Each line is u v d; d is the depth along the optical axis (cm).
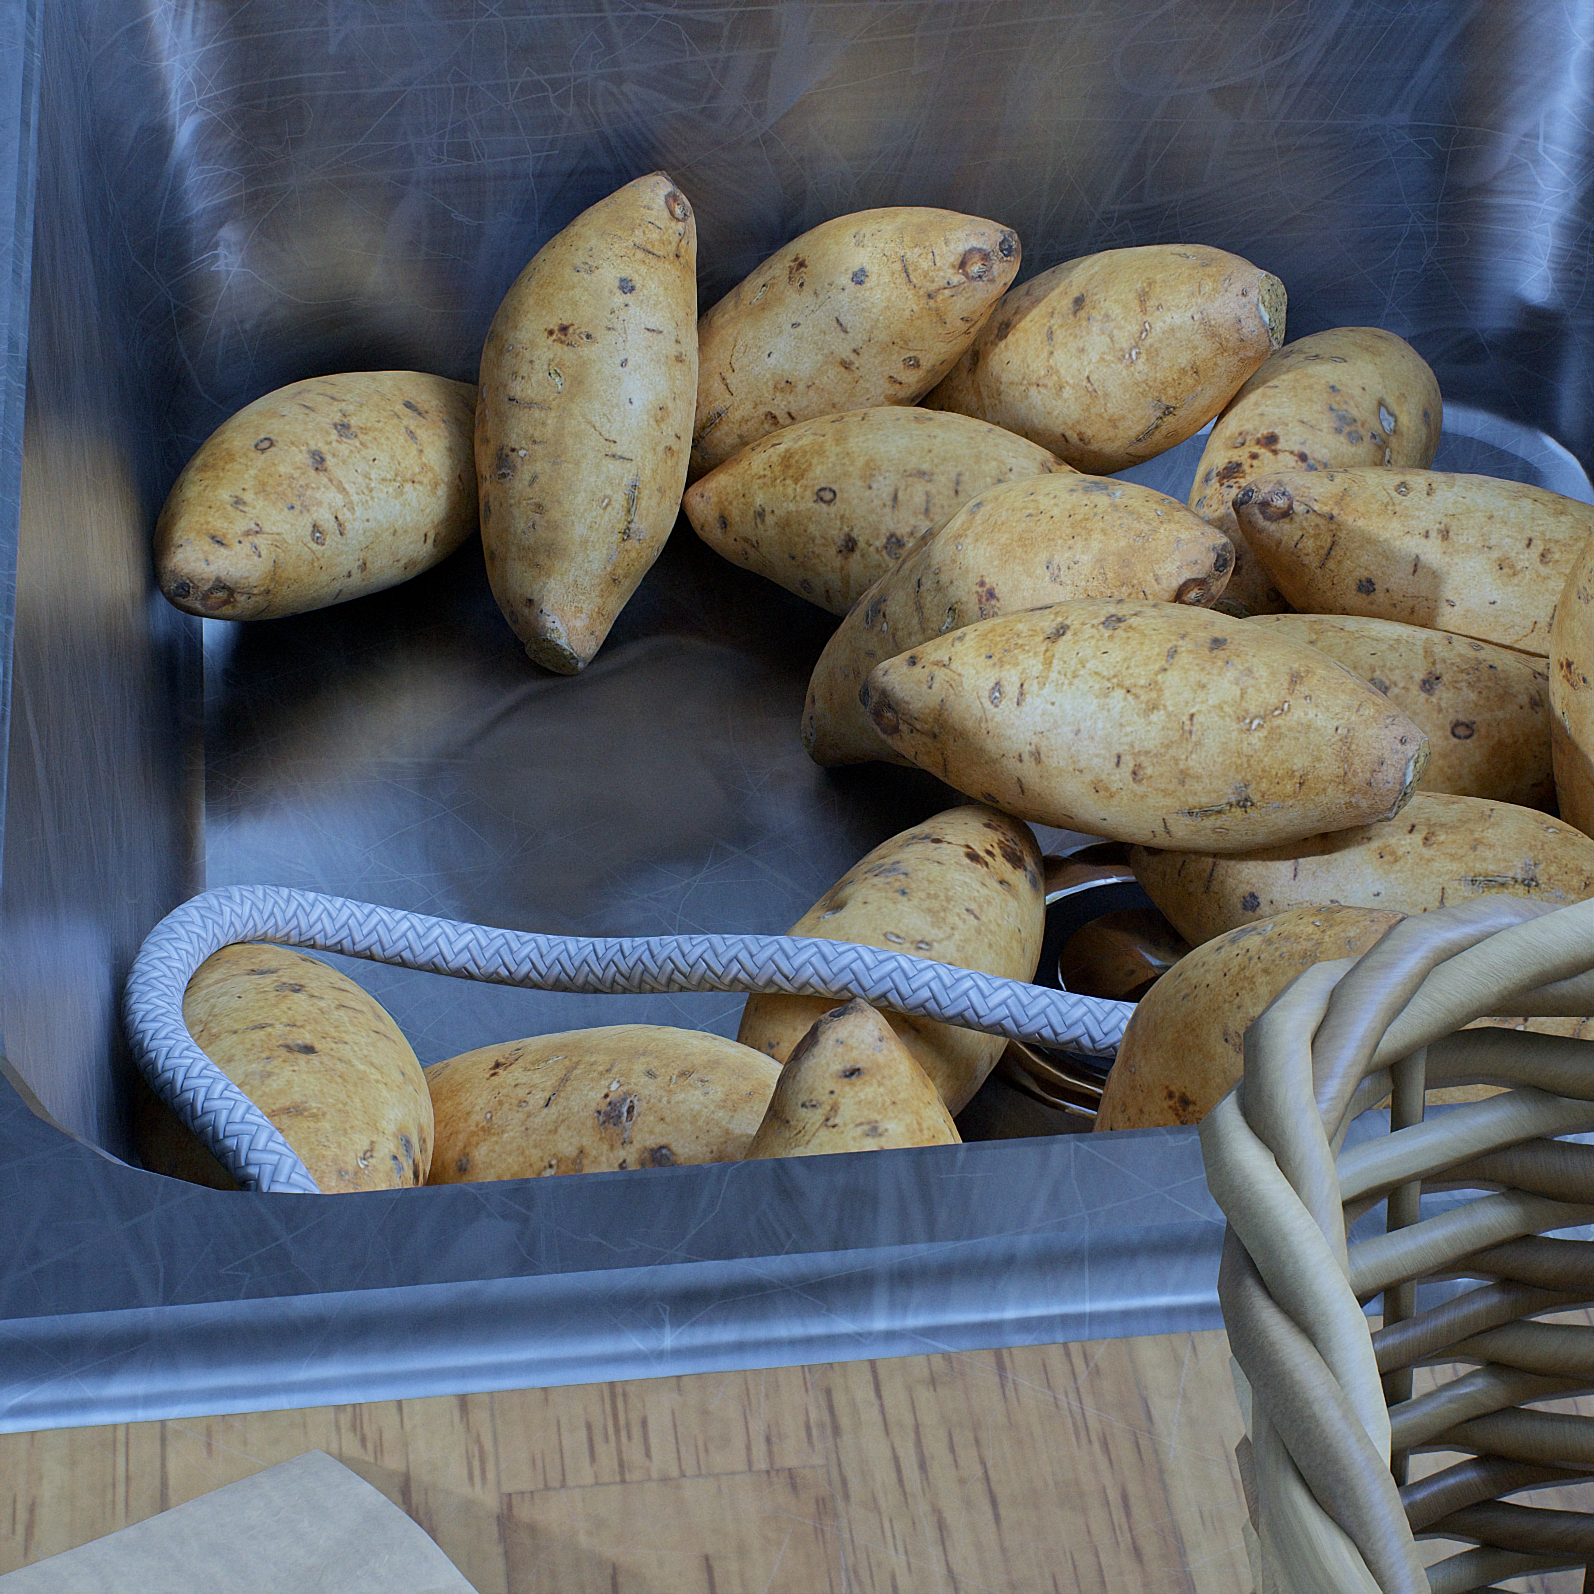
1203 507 92.0
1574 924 42.0
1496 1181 43.9
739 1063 74.1
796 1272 53.9
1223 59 96.0
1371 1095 42.6
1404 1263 43.5
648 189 93.2
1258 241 98.9
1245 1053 40.8
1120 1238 54.5
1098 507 83.9
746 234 97.1
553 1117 74.2
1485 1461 46.0
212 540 90.0
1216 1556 50.6
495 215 96.0
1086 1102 81.8
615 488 91.2
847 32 94.4
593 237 92.5
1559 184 97.5
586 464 91.0
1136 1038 71.6
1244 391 93.7
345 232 95.8
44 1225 54.7
